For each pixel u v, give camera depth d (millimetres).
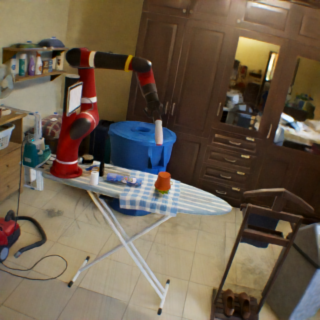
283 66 3054
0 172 2736
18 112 2890
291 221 1844
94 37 3963
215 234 3170
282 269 2190
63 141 1771
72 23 3947
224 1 2943
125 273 2421
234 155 3506
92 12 3845
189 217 3399
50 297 2035
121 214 3218
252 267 2749
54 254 2458
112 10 3789
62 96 4357
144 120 3572
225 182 3645
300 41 2928
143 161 2943
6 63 2993
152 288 2318
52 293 2073
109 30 3892
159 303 2186
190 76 3291
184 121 3484
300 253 2030
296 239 2078
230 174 3602
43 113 4017
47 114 4129
